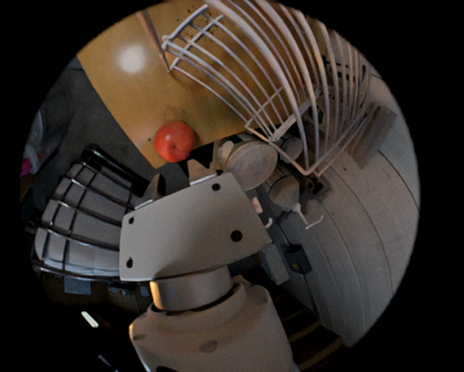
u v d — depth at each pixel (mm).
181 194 70
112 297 1204
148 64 58
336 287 229
